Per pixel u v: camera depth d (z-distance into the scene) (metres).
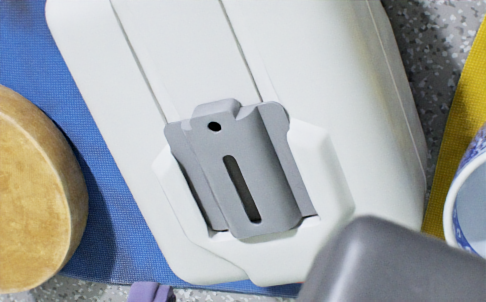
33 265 0.556
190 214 0.418
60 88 0.529
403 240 0.088
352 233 0.089
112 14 0.378
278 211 0.403
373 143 0.393
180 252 0.442
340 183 0.399
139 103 0.399
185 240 0.437
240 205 0.404
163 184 0.412
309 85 0.378
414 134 0.443
